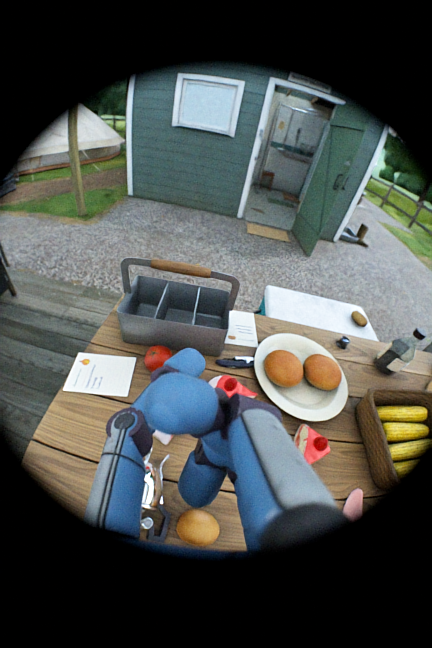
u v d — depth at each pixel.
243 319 0.692
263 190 5.739
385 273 3.336
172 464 0.381
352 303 2.477
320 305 1.140
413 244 5.267
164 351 0.489
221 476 0.095
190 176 3.413
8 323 1.459
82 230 2.607
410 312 2.611
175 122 2.895
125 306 0.537
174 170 3.375
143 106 2.775
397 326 2.321
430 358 0.721
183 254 2.579
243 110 2.716
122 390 0.463
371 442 0.430
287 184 5.938
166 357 0.483
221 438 0.082
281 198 5.455
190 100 2.714
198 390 0.073
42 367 1.292
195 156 3.204
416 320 2.502
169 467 0.376
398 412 0.482
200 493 0.091
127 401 0.450
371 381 0.601
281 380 0.508
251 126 2.845
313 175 3.109
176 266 0.466
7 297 1.629
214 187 3.489
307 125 4.892
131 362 0.515
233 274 2.458
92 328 1.589
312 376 0.530
